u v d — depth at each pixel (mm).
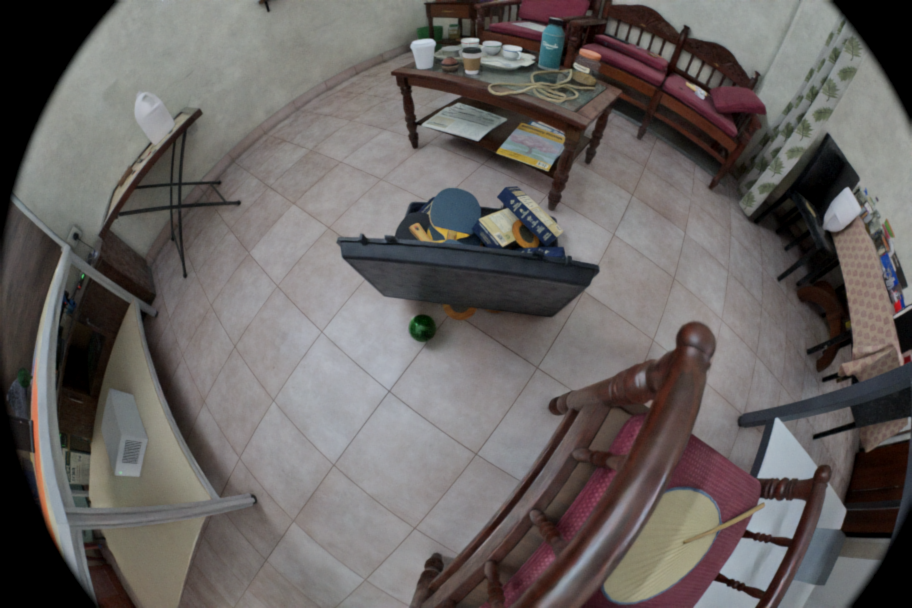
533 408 810
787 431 505
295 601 494
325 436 764
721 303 936
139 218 773
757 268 1019
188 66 473
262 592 478
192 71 526
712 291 955
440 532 672
